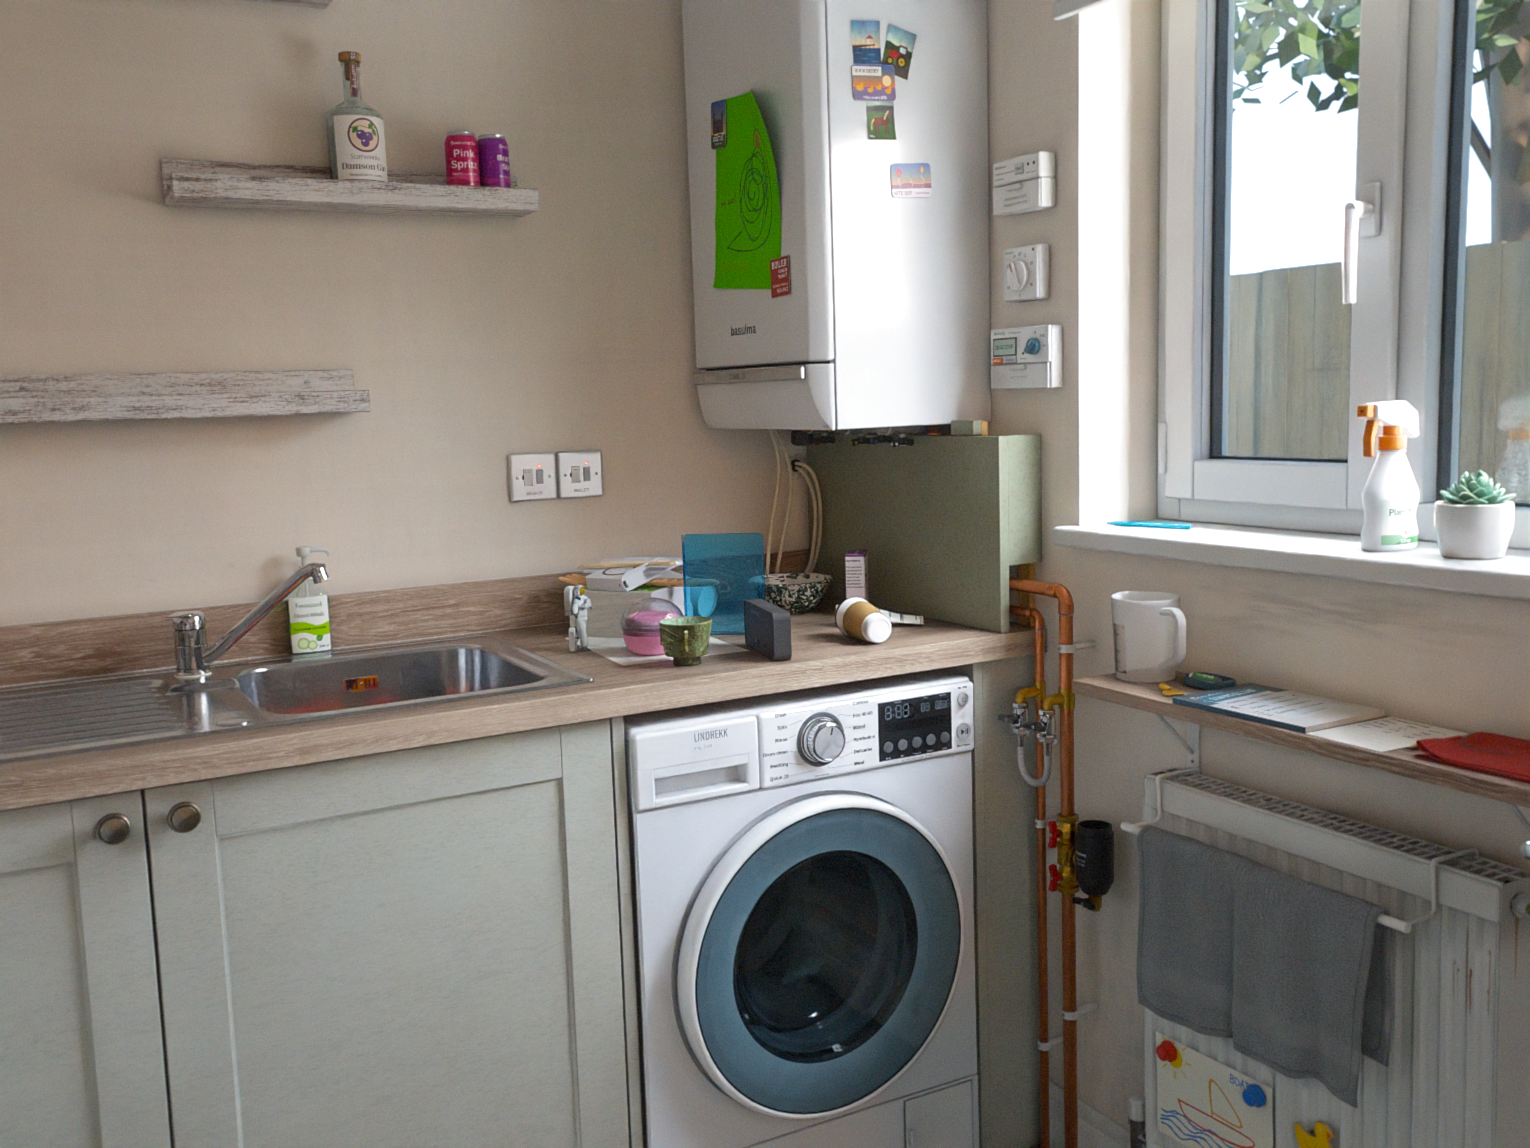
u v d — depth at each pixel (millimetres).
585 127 2515
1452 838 1717
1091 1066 2346
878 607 2622
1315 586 1856
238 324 2271
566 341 2537
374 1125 1895
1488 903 1578
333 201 2212
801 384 2279
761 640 2185
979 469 2312
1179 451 2231
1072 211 2195
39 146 2117
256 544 2316
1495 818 1665
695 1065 2103
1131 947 2232
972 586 2358
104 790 1670
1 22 2080
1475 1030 1611
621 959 2048
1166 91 2218
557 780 1972
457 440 2459
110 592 2220
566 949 2004
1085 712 2275
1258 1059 1785
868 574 2637
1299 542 1930
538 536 2547
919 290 2317
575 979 2008
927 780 2259
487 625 2497
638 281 2592
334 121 2232
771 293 2330
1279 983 1740
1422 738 1658
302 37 2276
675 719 2053
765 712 2105
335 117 2230
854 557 2511
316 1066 1850
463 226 2428
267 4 2247
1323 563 1799
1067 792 2237
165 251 2210
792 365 2357
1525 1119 1625
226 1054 1787
